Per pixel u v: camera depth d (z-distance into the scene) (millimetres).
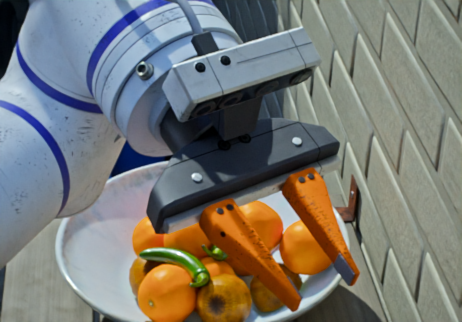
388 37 1132
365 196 1258
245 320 1067
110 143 772
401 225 1105
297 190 638
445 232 964
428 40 992
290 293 592
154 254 1093
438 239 985
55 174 715
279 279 595
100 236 1168
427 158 1015
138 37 648
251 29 2207
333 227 625
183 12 614
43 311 1142
